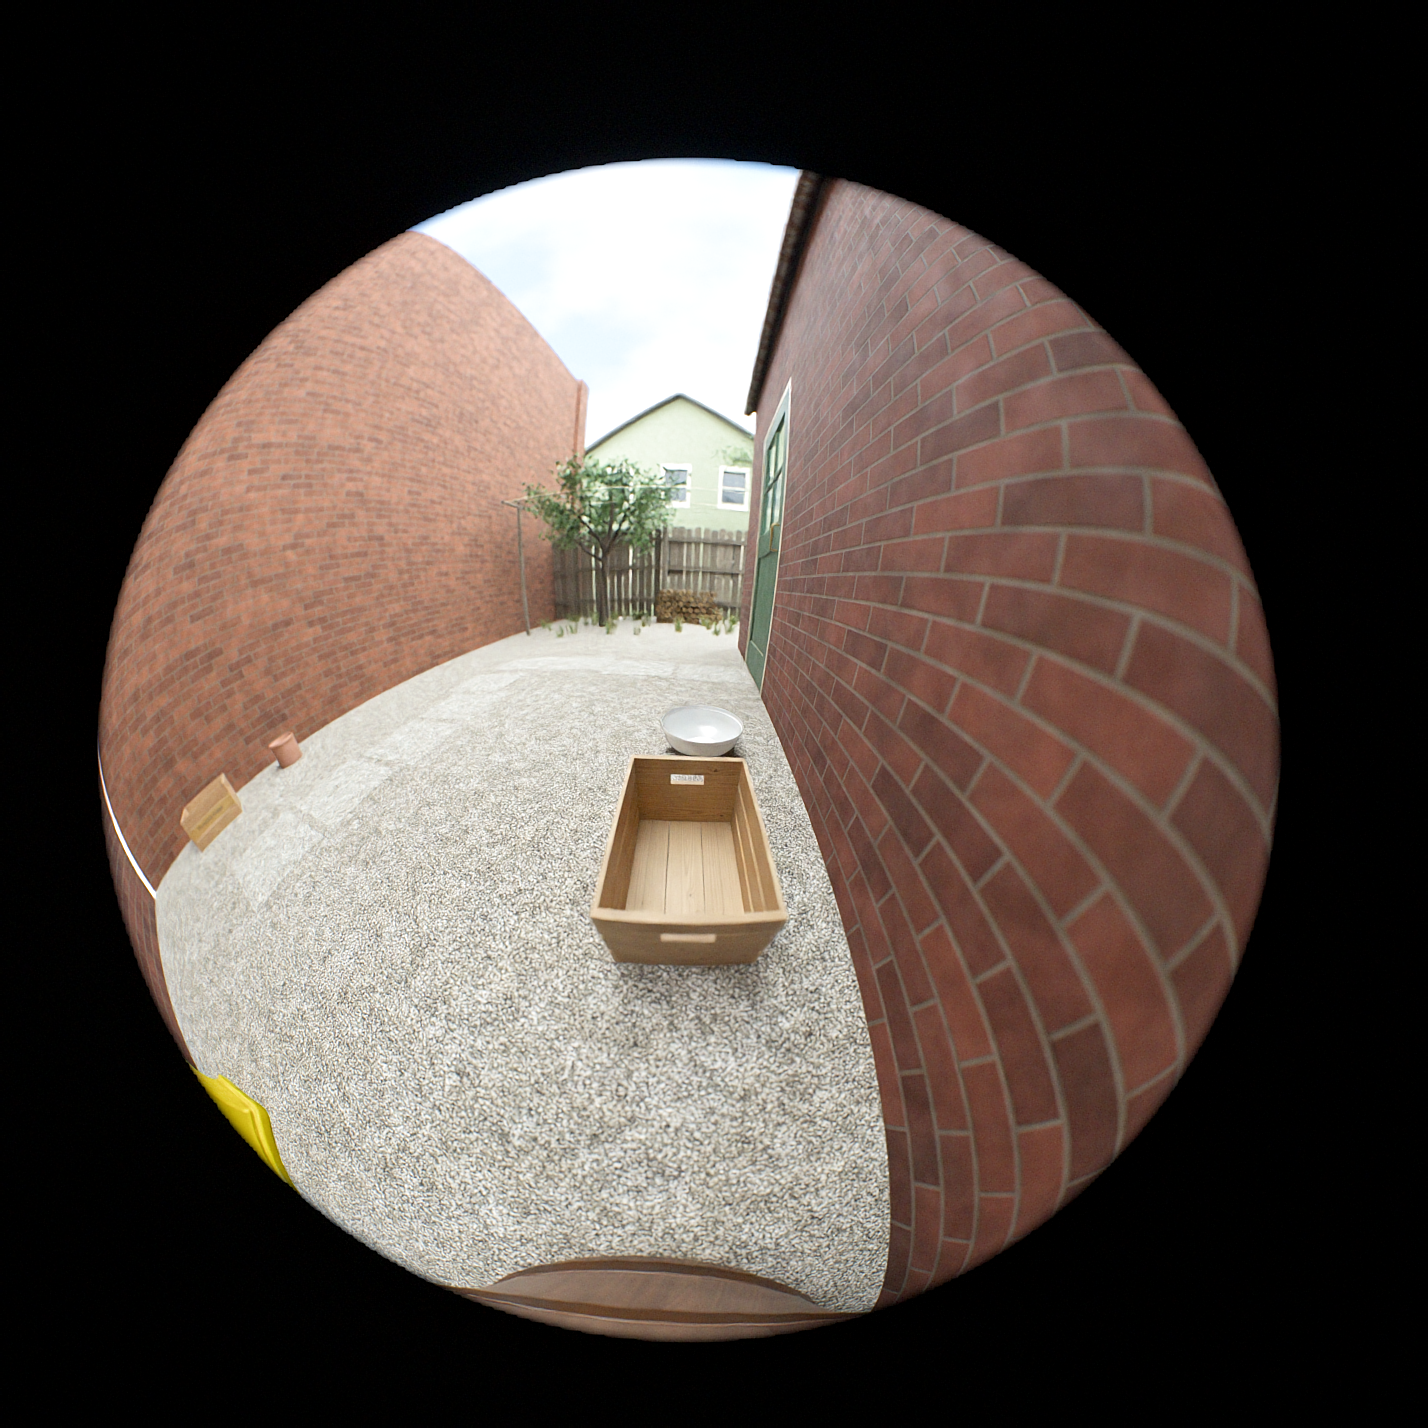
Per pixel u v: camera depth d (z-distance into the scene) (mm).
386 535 1389
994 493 163
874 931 437
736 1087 285
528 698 1646
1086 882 97
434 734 1216
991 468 148
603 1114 231
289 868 376
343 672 1373
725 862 721
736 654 2829
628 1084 284
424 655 2318
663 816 833
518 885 610
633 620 5087
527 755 1109
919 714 404
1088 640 105
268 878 297
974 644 271
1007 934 172
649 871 686
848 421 435
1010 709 220
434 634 2401
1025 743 198
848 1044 327
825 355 379
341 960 282
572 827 802
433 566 2104
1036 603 161
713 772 745
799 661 1068
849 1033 345
